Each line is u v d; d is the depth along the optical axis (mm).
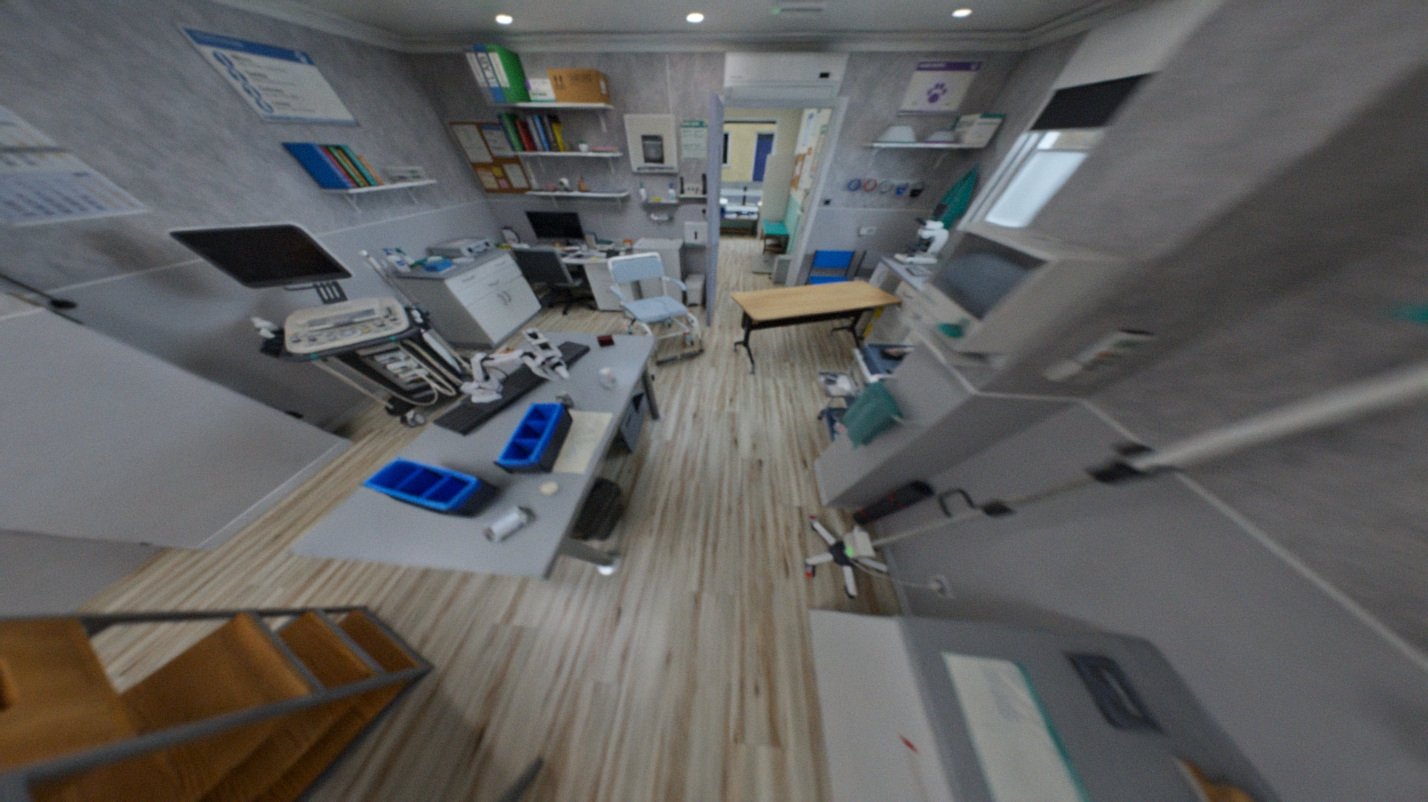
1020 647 576
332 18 1735
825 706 942
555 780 911
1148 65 1292
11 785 423
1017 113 1971
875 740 673
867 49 1998
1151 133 451
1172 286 462
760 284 4167
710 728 996
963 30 1844
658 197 2859
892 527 1381
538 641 1165
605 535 1407
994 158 2118
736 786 906
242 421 1458
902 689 602
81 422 1091
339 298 1610
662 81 2206
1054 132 1682
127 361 1164
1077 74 1573
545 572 712
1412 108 295
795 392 2354
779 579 1339
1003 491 870
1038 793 444
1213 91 394
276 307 1690
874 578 1347
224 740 707
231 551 1406
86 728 510
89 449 1110
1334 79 313
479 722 1001
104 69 1184
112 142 1213
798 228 4283
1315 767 401
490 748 958
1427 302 365
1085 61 1541
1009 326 565
